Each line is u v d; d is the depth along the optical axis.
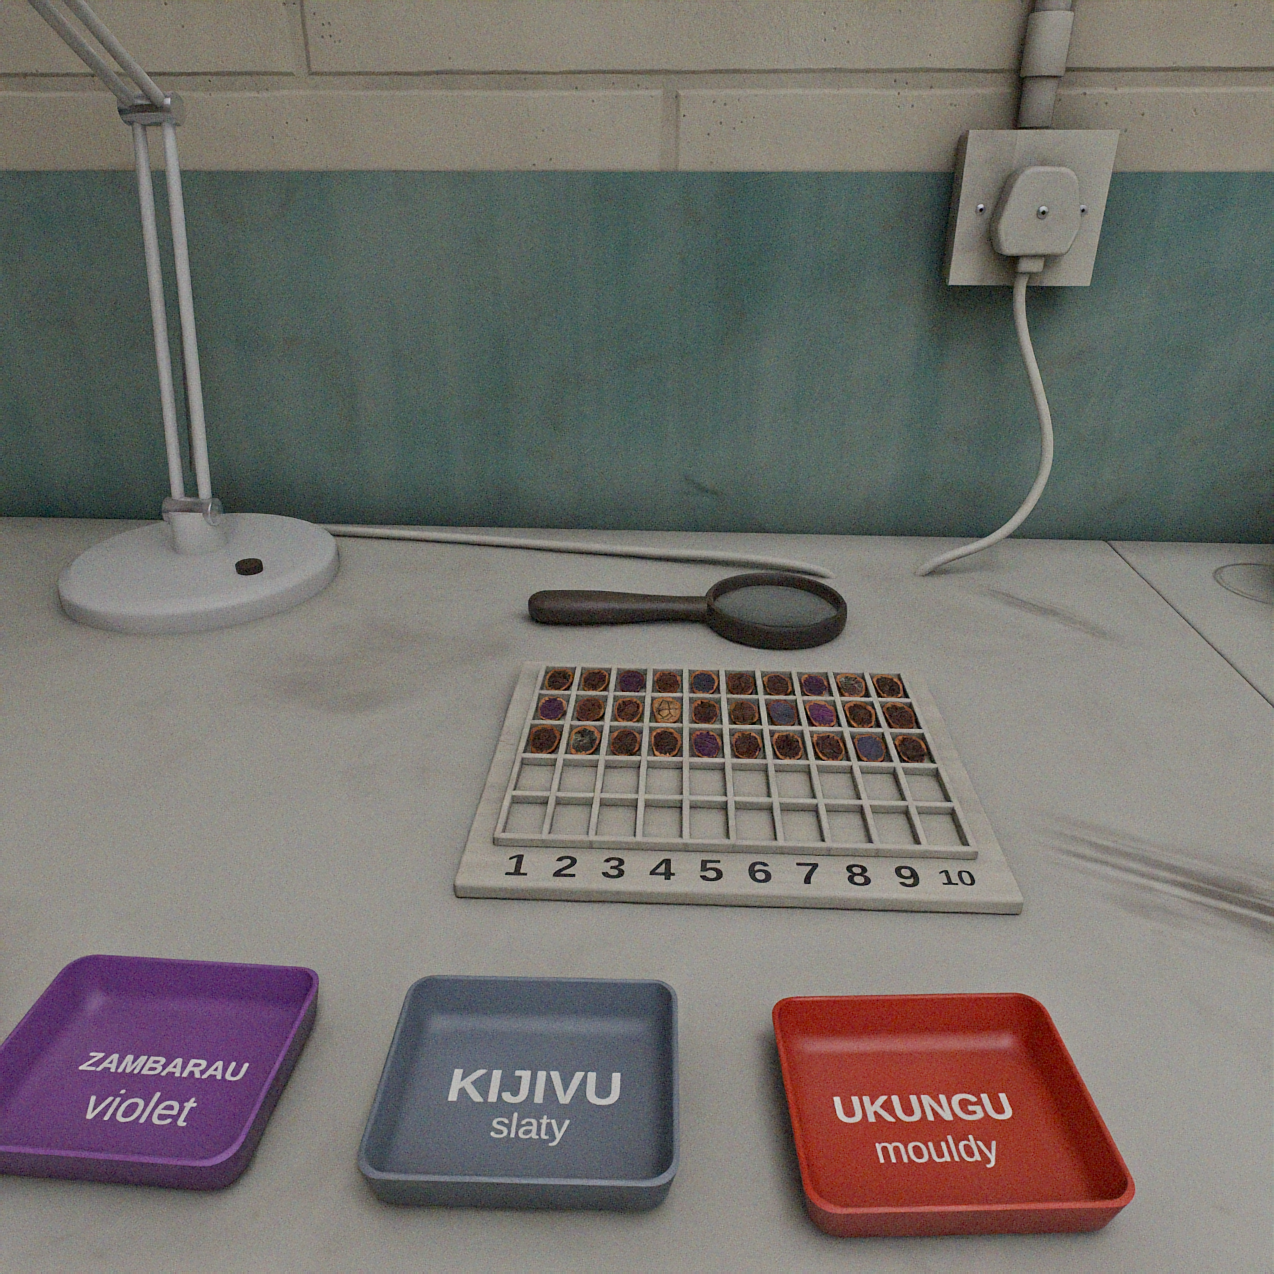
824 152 0.617
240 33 0.609
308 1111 0.291
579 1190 0.254
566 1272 0.249
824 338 0.666
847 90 0.602
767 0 0.584
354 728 0.482
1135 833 0.408
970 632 0.577
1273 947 0.350
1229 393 0.665
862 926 0.360
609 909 0.368
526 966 0.342
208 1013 0.321
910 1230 0.252
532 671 0.518
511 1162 0.274
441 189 0.640
